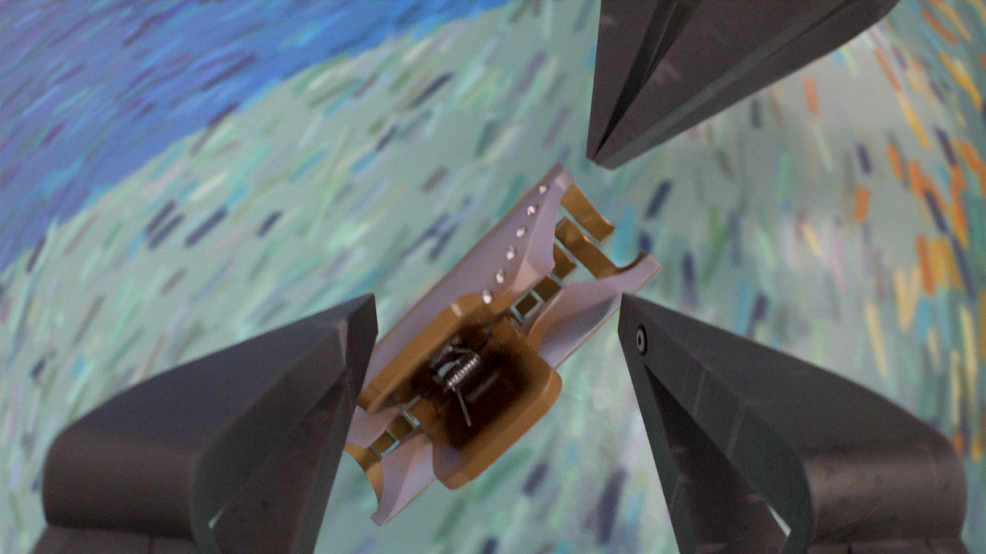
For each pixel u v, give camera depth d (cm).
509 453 20.2
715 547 10.2
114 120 25.4
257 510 11.0
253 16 26.0
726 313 20.7
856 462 6.9
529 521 19.6
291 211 23.3
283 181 23.7
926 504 6.7
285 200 23.4
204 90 25.2
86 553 7.0
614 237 21.8
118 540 7.2
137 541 7.2
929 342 19.7
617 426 20.1
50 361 22.7
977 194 20.8
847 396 8.4
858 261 20.6
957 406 19.0
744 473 8.5
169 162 24.5
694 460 11.3
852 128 21.9
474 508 19.9
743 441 8.5
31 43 27.3
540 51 24.0
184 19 26.4
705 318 20.7
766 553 10.0
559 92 23.5
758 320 20.5
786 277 20.8
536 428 20.3
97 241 23.9
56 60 26.7
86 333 22.9
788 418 7.9
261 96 24.8
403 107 24.0
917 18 22.9
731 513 10.6
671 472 11.4
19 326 23.3
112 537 7.2
